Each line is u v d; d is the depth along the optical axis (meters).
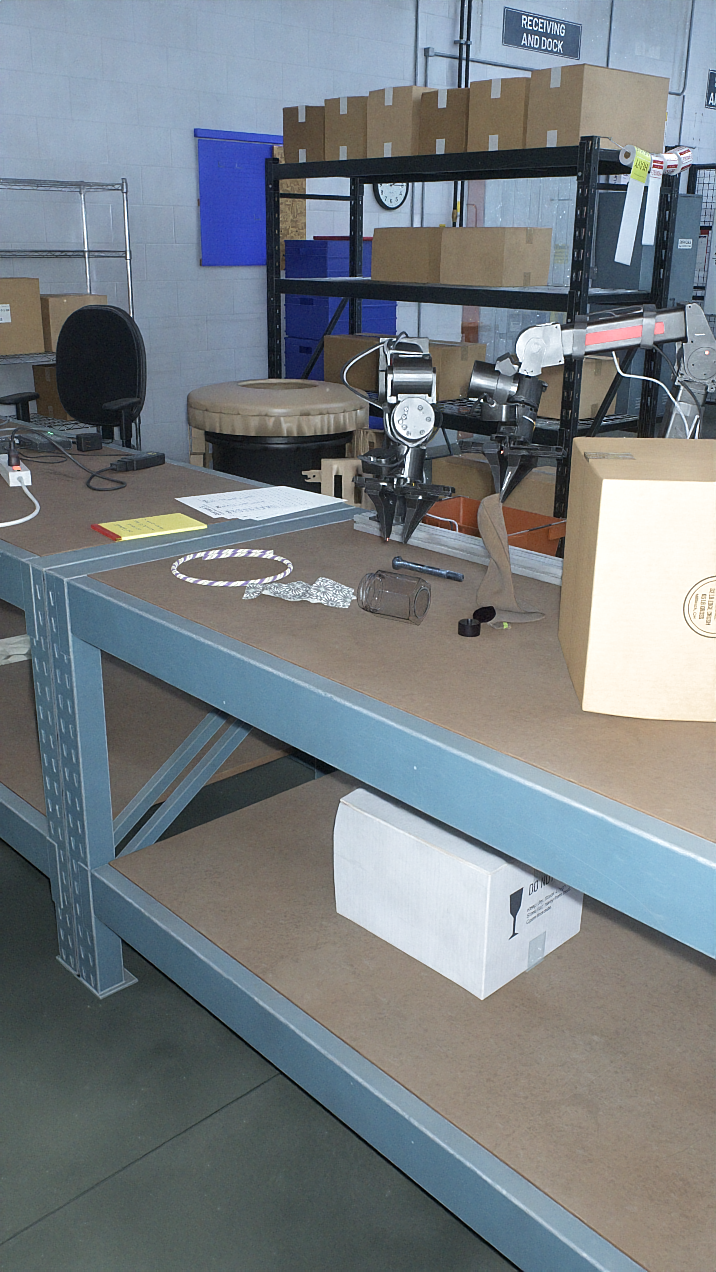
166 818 2.298
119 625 1.855
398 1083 1.624
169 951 1.986
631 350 4.657
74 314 4.991
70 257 5.484
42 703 2.149
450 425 4.950
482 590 1.817
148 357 6.483
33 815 2.360
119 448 3.173
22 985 2.295
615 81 4.233
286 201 6.795
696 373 1.680
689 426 1.723
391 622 1.755
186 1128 1.932
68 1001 2.248
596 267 9.025
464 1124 1.547
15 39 5.515
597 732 1.371
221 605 1.827
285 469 4.064
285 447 4.010
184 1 6.069
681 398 1.710
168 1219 1.752
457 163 4.598
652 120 4.439
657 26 8.841
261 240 6.780
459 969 1.823
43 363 6.051
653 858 1.137
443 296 4.813
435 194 7.686
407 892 1.868
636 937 1.968
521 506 5.081
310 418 3.937
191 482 2.740
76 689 2.038
